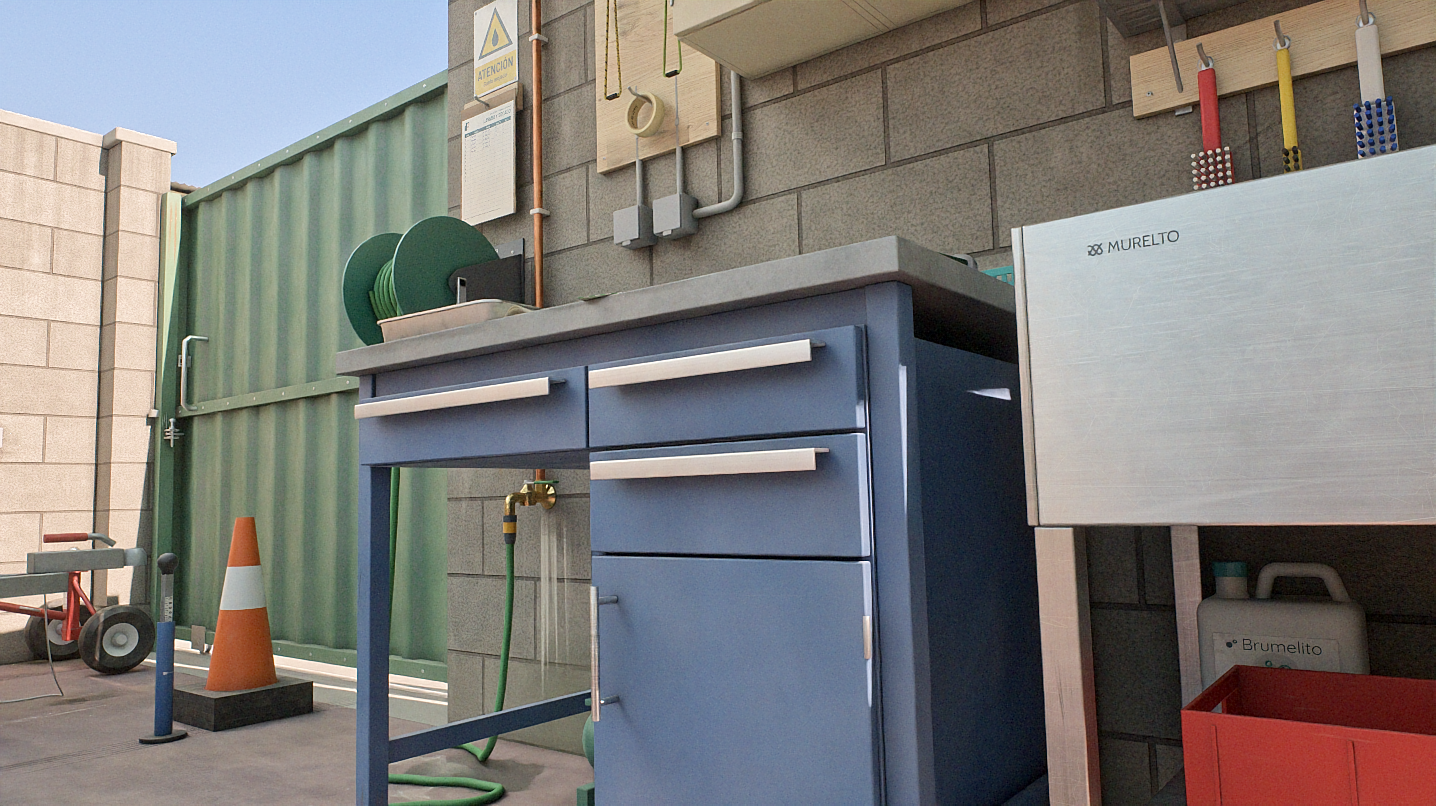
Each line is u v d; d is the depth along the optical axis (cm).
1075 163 157.3
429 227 222.5
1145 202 91.3
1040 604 95.7
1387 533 128.4
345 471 338.3
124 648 350.3
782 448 109.8
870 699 101.3
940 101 173.0
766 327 115.8
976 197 167.7
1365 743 86.3
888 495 103.5
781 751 107.6
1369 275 79.9
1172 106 146.8
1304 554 134.2
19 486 385.0
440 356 150.2
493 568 242.6
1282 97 135.6
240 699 258.7
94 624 342.2
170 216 419.3
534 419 136.5
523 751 224.9
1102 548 151.1
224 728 254.8
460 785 197.5
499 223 249.1
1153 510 89.2
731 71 201.1
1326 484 80.9
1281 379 83.4
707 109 204.9
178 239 421.4
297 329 365.9
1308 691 113.9
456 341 146.8
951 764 114.8
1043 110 161.1
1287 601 121.8
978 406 130.0
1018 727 132.3
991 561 129.4
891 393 104.0
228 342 398.1
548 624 228.8
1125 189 152.1
